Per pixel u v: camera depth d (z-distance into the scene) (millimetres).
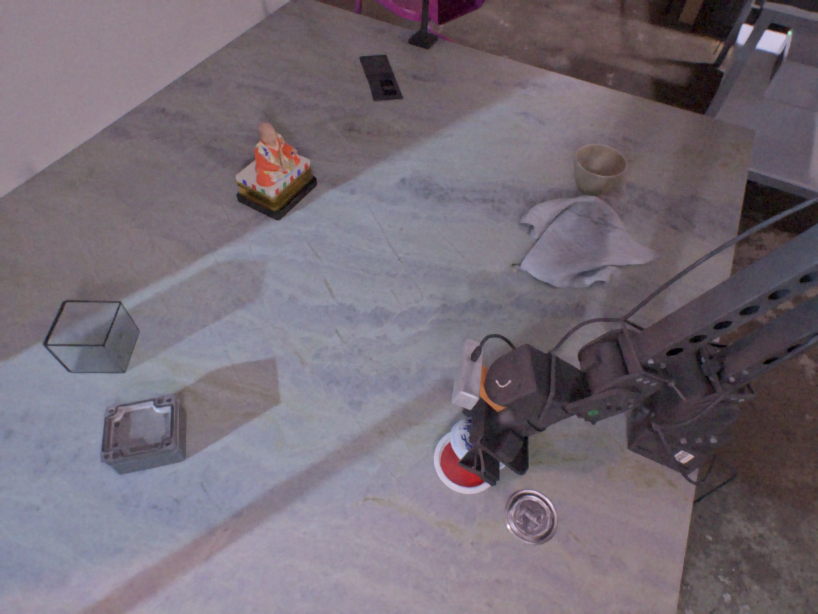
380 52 1371
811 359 1932
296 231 982
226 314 864
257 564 650
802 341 545
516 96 1286
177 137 1123
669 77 3030
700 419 625
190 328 845
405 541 674
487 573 658
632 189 1104
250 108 1198
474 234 1003
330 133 1161
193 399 773
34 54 948
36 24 933
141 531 665
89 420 747
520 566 665
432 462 737
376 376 812
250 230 977
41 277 888
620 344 594
